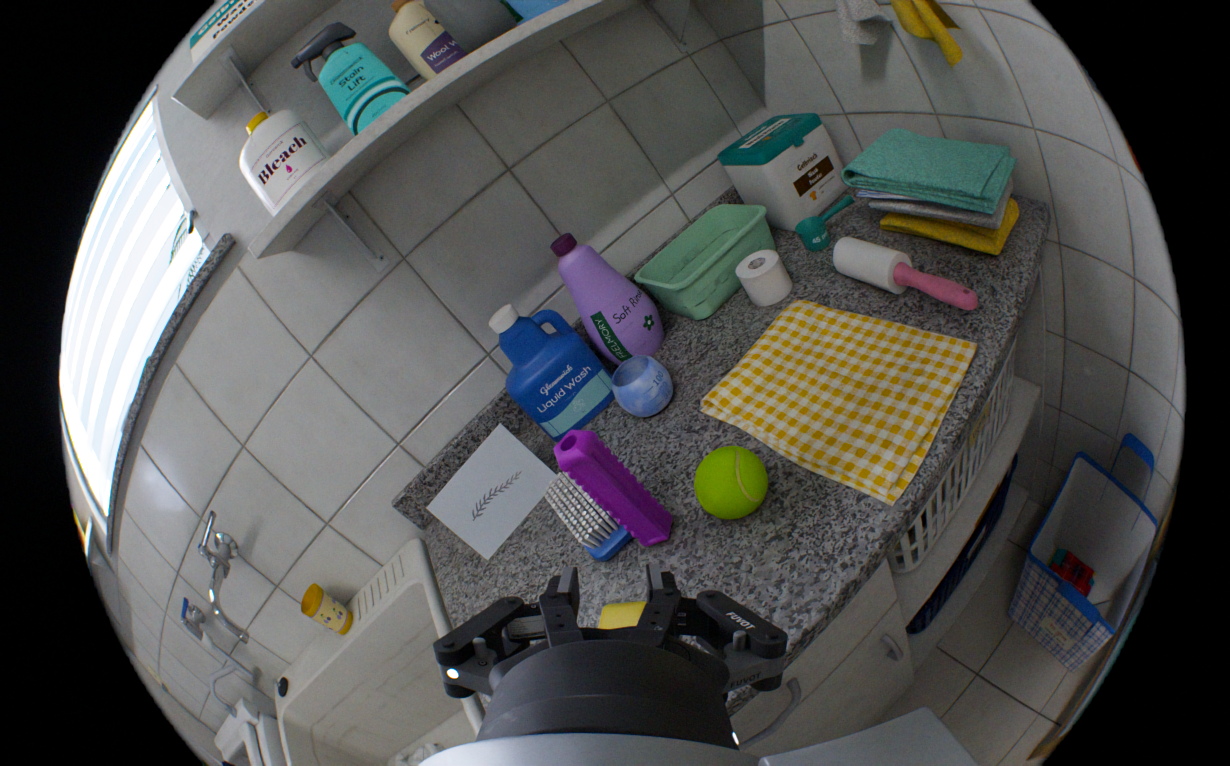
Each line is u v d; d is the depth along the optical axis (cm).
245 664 66.4
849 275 59.5
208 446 57.5
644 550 50.8
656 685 11.0
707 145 82.9
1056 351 61.8
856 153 76.6
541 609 20.4
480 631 18.0
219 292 53.2
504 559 61.7
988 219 43.4
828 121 75.6
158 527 52.1
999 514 89.4
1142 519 34.8
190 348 52.3
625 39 69.7
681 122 79.4
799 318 60.1
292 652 72.4
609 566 51.7
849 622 43.6
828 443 46.1
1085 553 64.1
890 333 50.6
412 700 76.6
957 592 87.1
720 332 69.9
